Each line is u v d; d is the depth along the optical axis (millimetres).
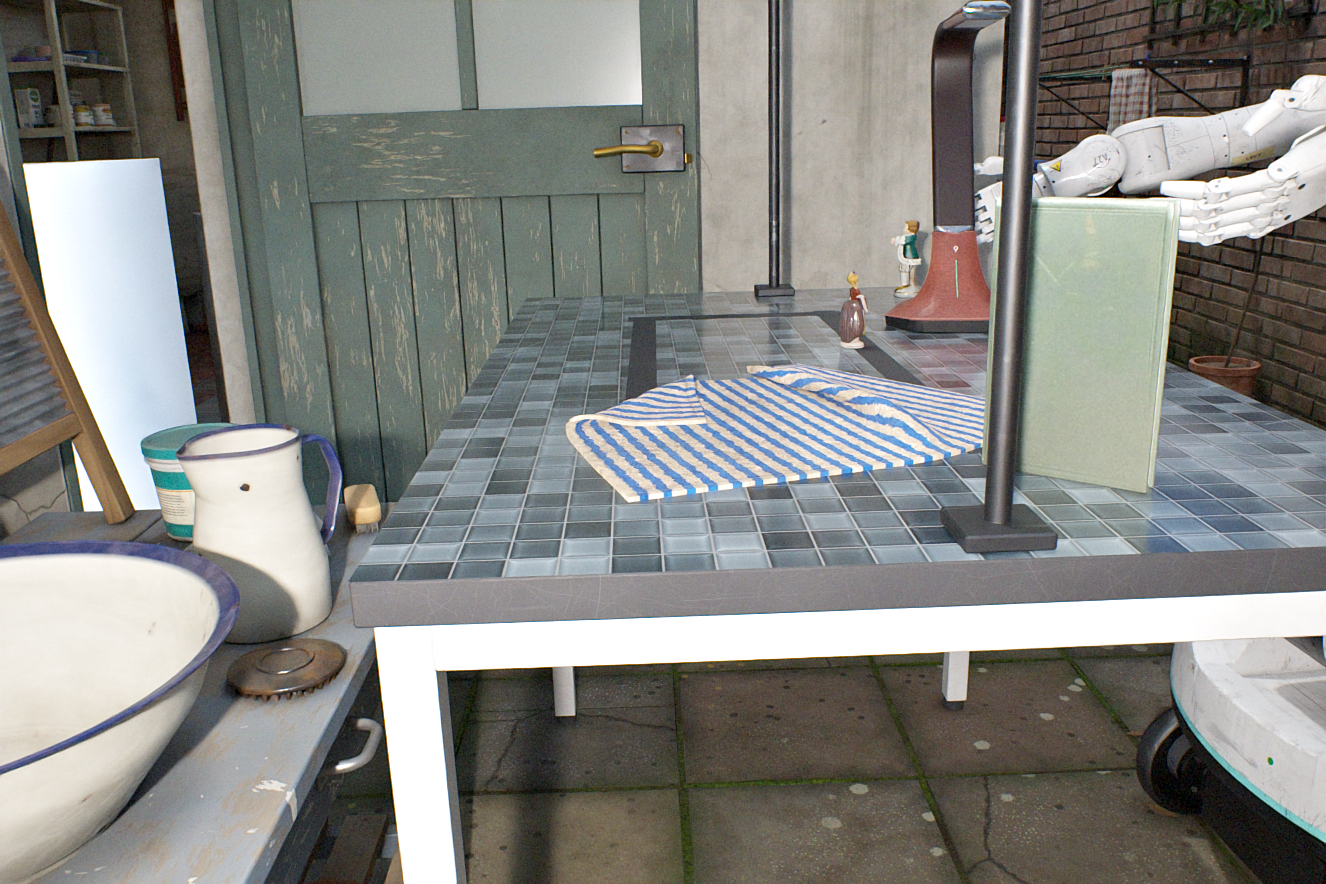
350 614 1027
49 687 835
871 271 2396
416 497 837
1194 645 1528
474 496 836
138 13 6198
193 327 6567
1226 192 809
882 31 2257
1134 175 1612
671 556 707
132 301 2096
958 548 705
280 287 2267
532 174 2176
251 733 823
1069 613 709
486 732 2002
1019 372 687
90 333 1995
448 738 747
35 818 598
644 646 708
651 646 708
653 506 802
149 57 6266
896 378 1181
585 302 1775
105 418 2042
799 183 2341
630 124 2139
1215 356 4008
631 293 2244
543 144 2159
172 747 806
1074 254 789
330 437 2353
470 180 2186
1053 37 5770
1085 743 1907
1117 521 744
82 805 628
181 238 6558
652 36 2091
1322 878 1328
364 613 686
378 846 1387
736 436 963
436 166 2181
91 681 833
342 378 2327
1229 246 4107
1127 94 4292
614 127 2142
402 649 705
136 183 2091
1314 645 1338
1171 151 1585
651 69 2108
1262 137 1552
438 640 703
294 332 2292
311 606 991
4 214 1208
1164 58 4559
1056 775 1814
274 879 774
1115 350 787
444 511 804
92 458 1263
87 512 1335
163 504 1216
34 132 5273
